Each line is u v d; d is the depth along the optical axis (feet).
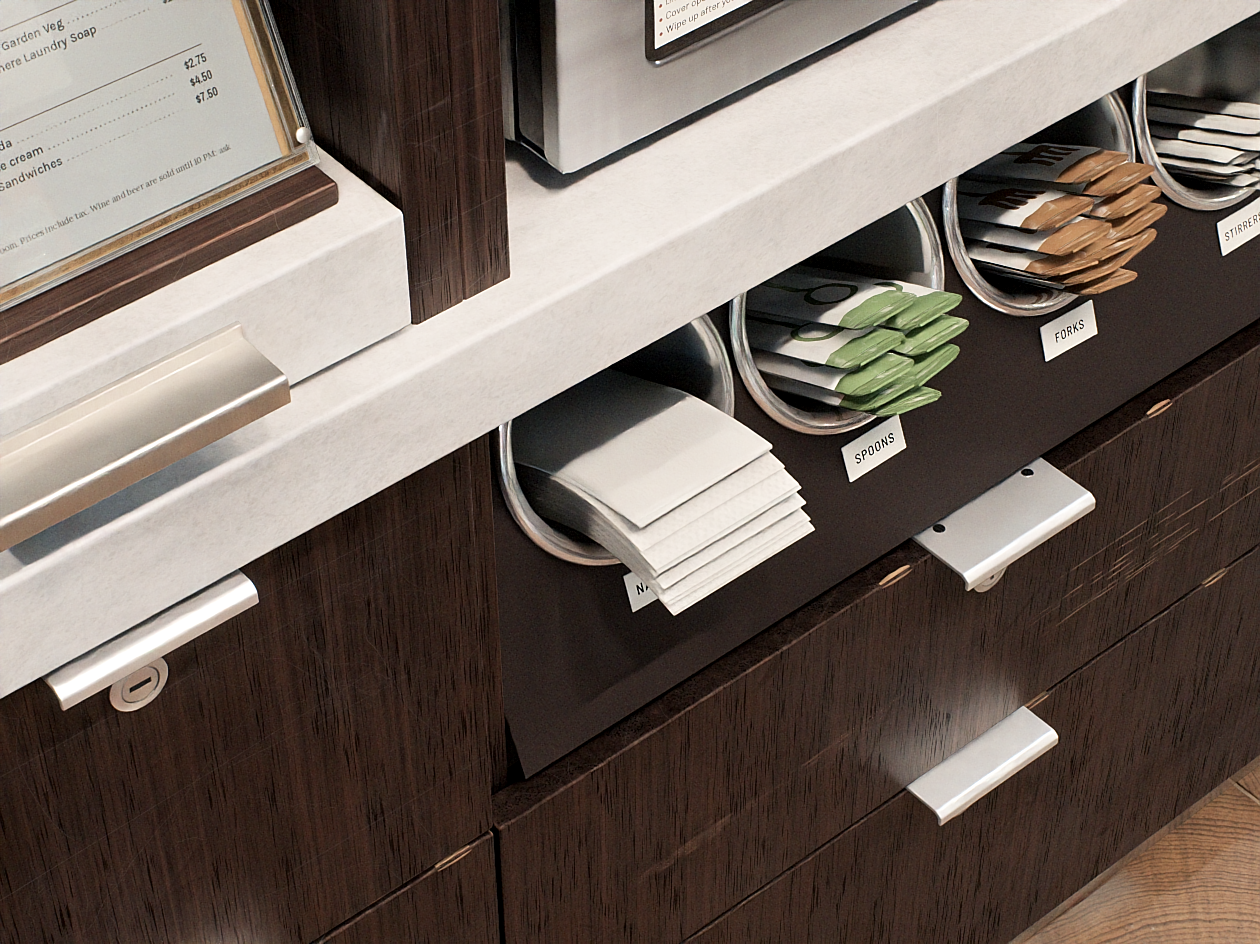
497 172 3.153
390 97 2.986
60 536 2.938
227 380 2.930
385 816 3.715
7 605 2.901
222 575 3.112
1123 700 5.171
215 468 3.019
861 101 3.544
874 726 4.540
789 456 4.140
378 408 3.136
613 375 4.118
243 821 3.504
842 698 4.412
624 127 3.366
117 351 2.884
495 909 4.042
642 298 3.360
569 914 4.198
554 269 3.282
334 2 2.989
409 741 3.657
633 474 3.819
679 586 3.768
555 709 3.965
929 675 4.574
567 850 4.089
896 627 4.404
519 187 3.406
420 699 3.621
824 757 4.481
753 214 3.420
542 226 3.346
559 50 3.211
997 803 5.039
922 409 4.291
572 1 3.178
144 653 3.065
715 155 3.455
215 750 3.385
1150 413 4.606
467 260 3.201
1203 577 5.110
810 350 4.041
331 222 3.048
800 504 3.865
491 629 3.765
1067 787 5.216
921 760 4.729
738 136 3.486
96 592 2.984
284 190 3.039
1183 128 4.646
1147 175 4.269
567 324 3.288
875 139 3.509
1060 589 4.731
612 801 4.100
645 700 4.068
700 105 3.443
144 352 2.909
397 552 3.415
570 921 4.212
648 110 3.379
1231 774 5.760
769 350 4.110
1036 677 4.858
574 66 3.242
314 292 3.036
